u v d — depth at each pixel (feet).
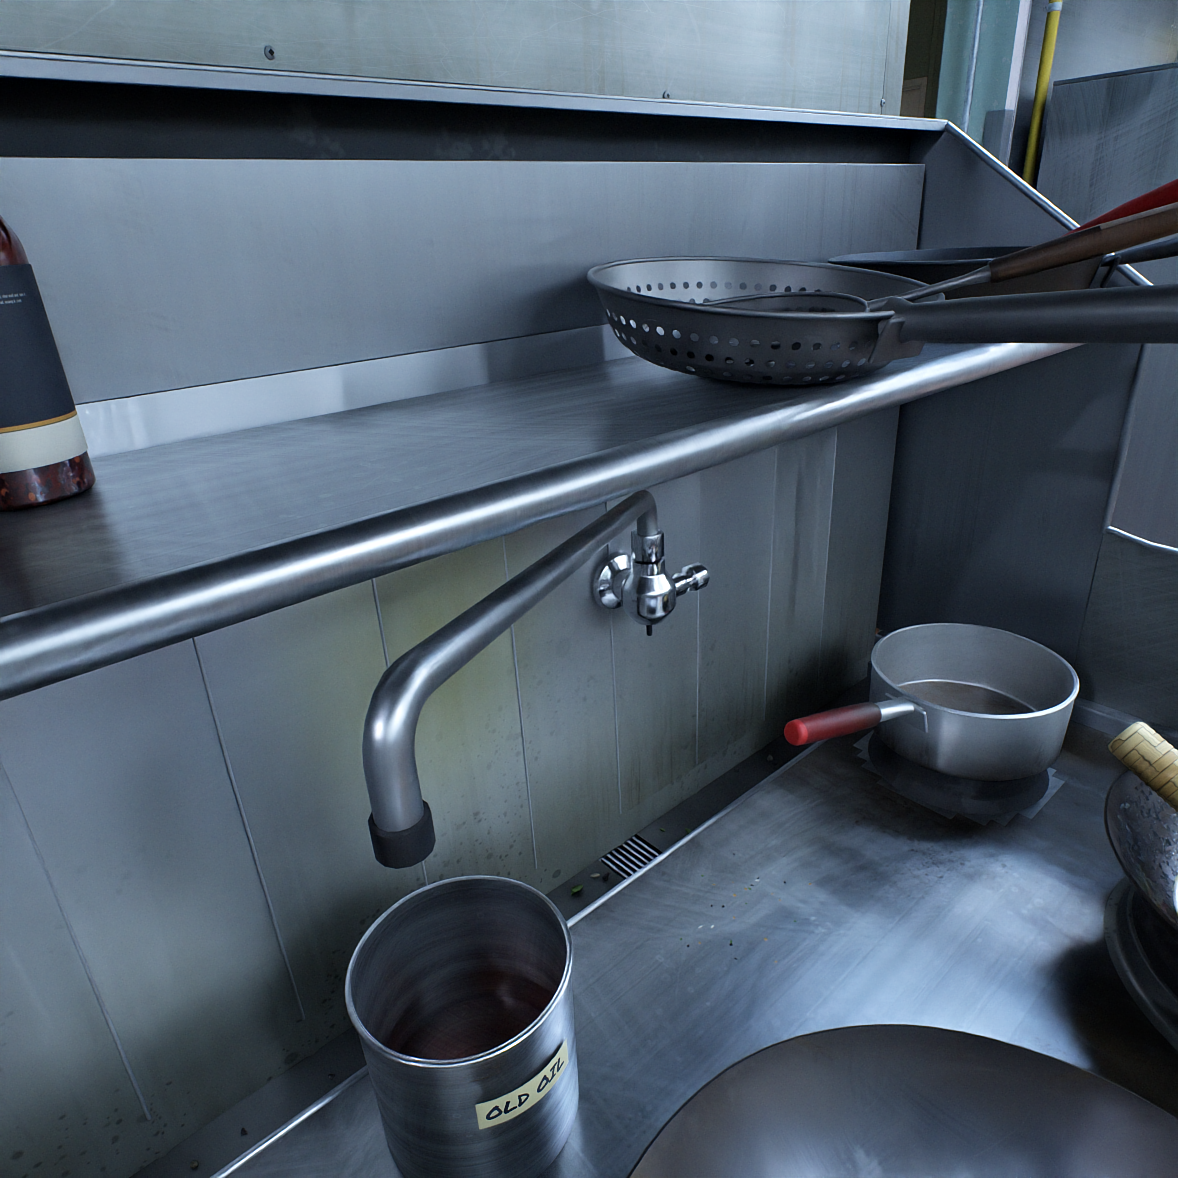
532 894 1.979
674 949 2.395
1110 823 2.267
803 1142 1.605
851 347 2.125
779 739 3.578
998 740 2.706
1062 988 2.210
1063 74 6.604
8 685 0.797
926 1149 1.610
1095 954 2.303
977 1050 1.633
